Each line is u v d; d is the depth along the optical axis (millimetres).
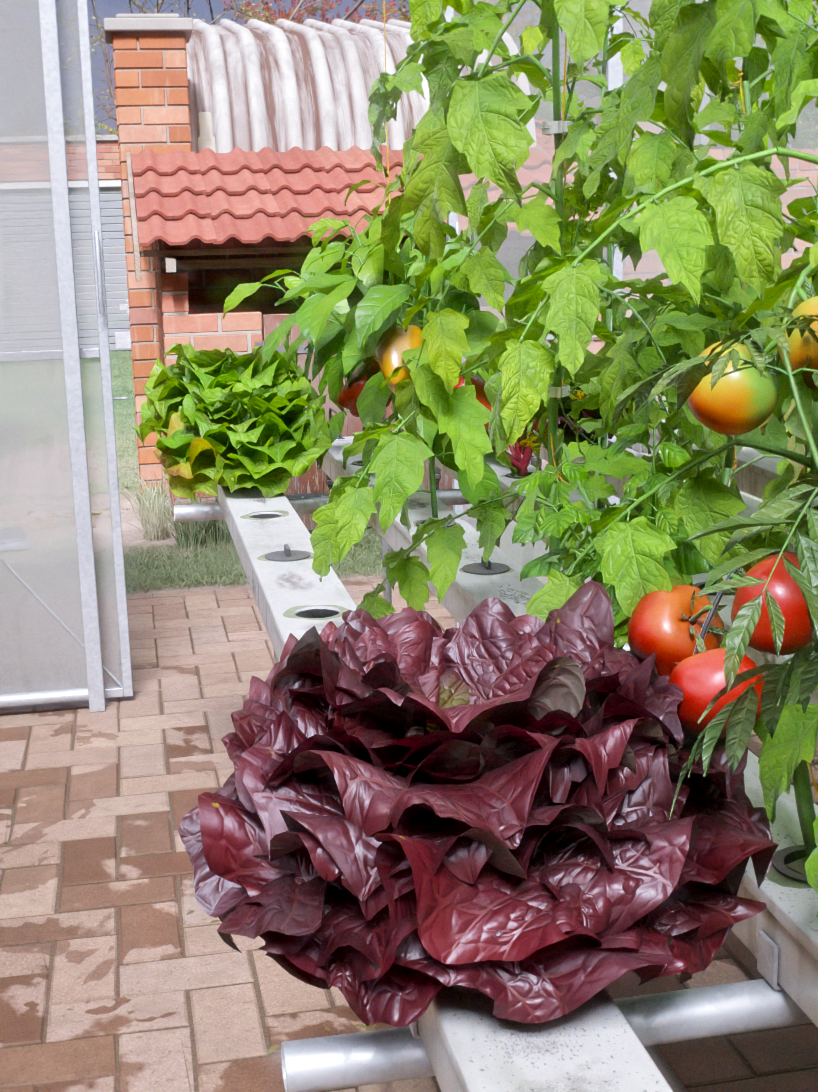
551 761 772
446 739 772
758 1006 905
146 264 6702
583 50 739
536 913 732
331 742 789
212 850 808
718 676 817
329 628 1196
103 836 2841
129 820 2914
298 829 769
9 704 3589
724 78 857
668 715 814
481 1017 772
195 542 5694
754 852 757
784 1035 2042
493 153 792
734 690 815
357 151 6600
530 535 1228
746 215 797
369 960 741
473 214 1896
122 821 2912
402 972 757
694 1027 896
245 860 809
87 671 3607
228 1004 2177
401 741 778
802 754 789
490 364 881
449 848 729
